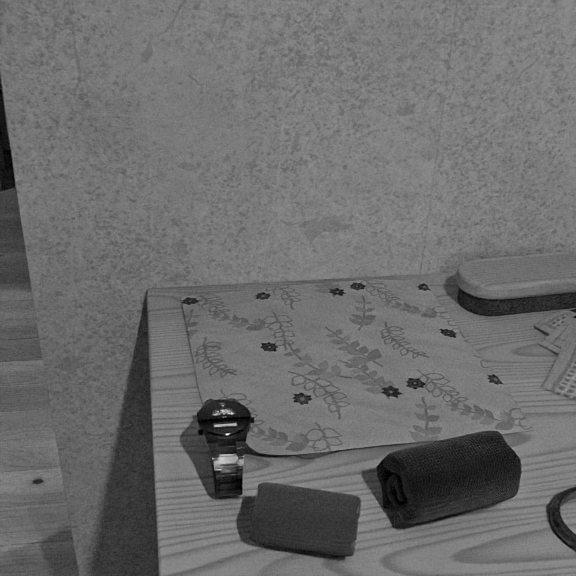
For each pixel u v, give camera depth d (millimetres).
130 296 852
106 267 829
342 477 604
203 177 793
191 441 635
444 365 727
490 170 840
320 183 817
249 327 775
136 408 934
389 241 867
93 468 973
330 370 716
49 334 861
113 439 953
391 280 873
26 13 683
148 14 701
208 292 844
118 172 776
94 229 804
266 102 762
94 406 923
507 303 811
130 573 1085
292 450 620
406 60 761
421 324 789
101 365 894
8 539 1540
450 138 813
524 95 800
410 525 562
